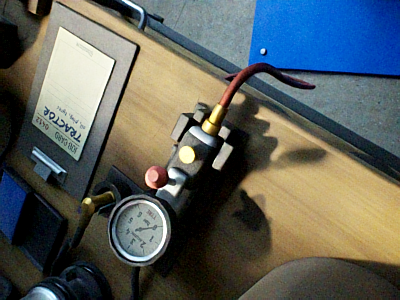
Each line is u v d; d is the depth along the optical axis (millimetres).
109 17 395
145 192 368
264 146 325
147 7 1271
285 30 1030
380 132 955
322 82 1011
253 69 321
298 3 1003
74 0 417
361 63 944
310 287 243
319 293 234
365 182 287
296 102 880
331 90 1002
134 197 331
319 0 975
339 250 303
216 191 355
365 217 290
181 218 365
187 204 352
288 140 313
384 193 281
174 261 390
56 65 437
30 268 529
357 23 937
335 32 966
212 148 315
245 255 348
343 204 297
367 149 815
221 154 315
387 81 932
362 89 963
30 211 505
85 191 444
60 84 438
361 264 296
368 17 923
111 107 405
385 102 940
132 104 394
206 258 371
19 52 478
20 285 548
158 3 1246
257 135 327
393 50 905
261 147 326
